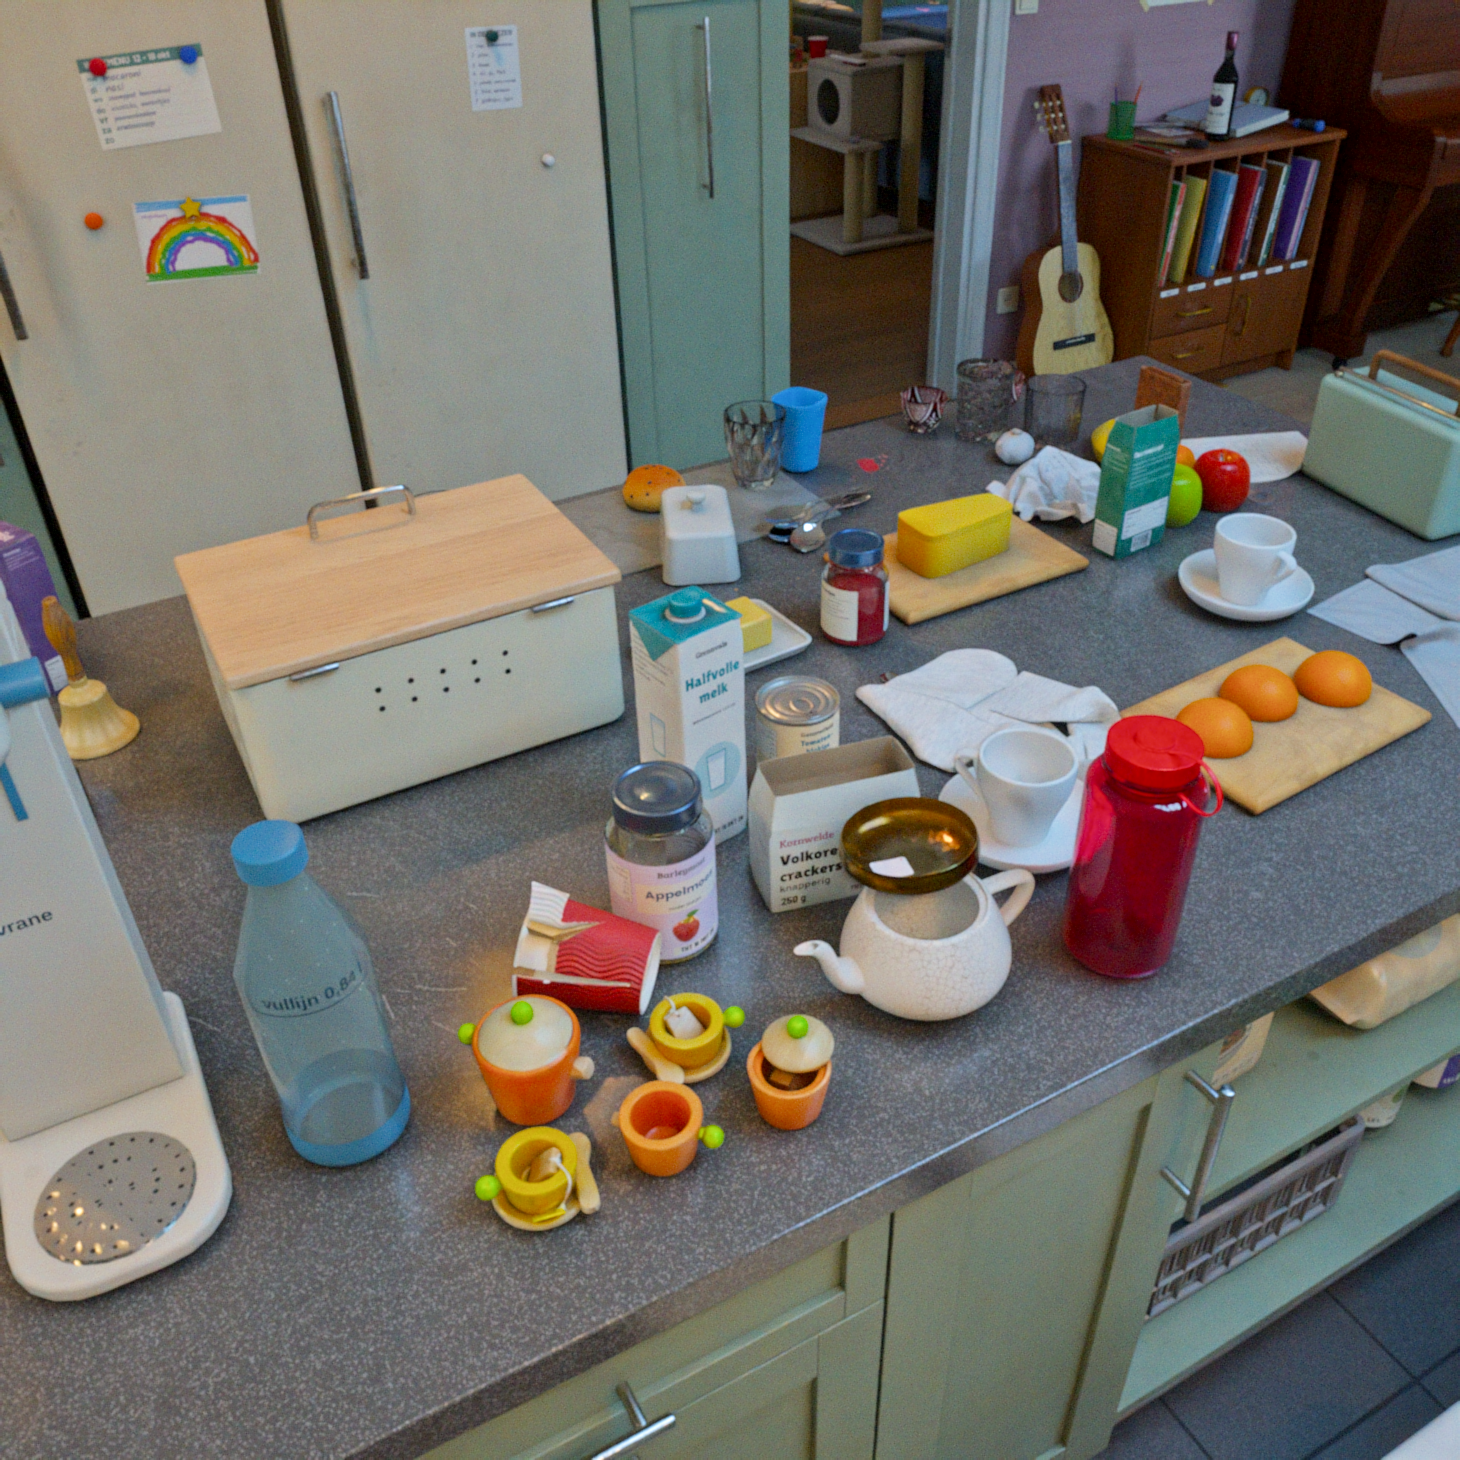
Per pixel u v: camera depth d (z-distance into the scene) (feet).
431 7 8.084
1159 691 4.459
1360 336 14.566
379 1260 2.789
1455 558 5.158
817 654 4.700
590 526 5.540
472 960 3.507
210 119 7.808
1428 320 16.285
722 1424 3.271
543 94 8.672
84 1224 2.781
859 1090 3.127
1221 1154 4.462
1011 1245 3.618
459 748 4.107
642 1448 3.136
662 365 10.287
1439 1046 4.813
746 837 3.891
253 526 9.190
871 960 3.209
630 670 4.644
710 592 5.080
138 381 8.350
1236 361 14.470
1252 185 13.489
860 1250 3.159
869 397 14.587
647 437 10.516
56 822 2.632
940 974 3.147
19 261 7.697
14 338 7.886
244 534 9.188
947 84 12.989
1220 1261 5.272
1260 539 4.904
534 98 8.657
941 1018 3.205
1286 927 3.531
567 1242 2.815
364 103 8.175
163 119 7.689
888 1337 3.475
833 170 20.725
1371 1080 4.697
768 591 5.076
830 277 18.204
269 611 3.904
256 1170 2.980
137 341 8.230
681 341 10.262
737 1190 2.911
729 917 3.618
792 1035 2.999
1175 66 13.691
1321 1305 5.808
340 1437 2.484
